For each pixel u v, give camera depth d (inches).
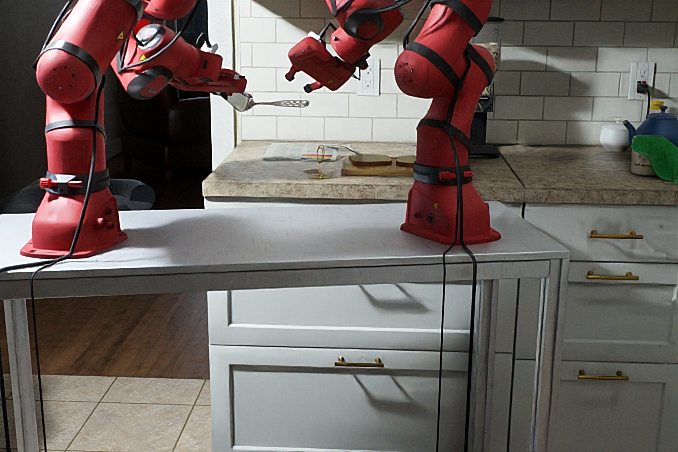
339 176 88.14
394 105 107.39
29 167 226.76
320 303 88.79
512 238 70.41
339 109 107.85
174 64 78.62
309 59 82.29
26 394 79.45
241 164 93.86
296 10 105.04
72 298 157.99
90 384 123.32
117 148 300.34
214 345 90.28
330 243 68.49
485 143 105.30
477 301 85.73
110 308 153.17
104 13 63.47
